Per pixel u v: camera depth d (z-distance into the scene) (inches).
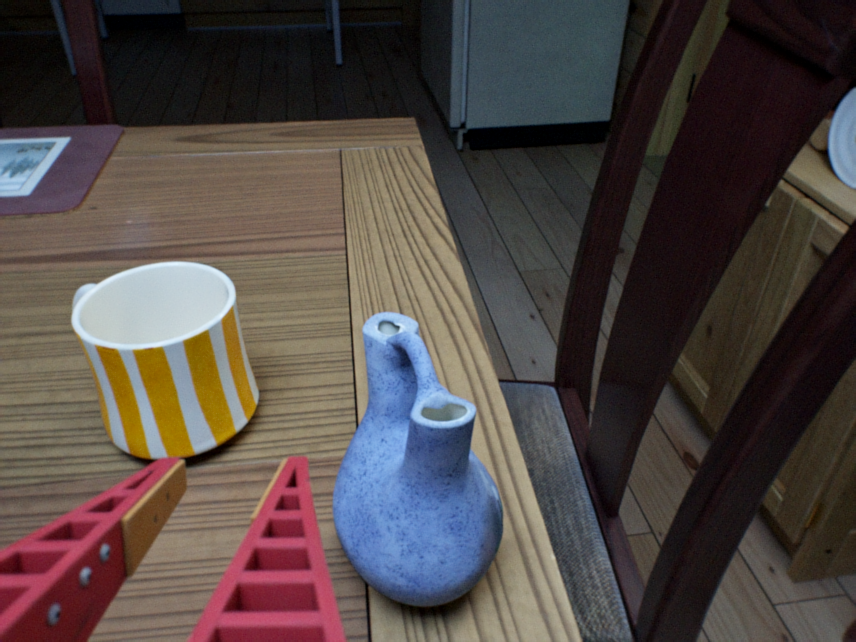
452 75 101.55
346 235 24.88
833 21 17.37
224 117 121.65
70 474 15.67
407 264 23.17
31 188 27.35
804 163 45.02
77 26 34.90
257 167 29.68
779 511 47.29
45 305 21.13
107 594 4.45
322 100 129.39
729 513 19.92
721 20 95.77
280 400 17.68
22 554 4.20
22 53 153.49
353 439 12.64
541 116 107.16
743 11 21.42
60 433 16.72
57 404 17.55
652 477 54.83
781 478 47.44
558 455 31.84
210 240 24.47
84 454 16.17
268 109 125.16
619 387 27.57
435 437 9.98
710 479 19.77
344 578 13.52
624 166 29.40
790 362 16.81
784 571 48.06
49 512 14.82
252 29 173.19
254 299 21.44
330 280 22.35
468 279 78.62
